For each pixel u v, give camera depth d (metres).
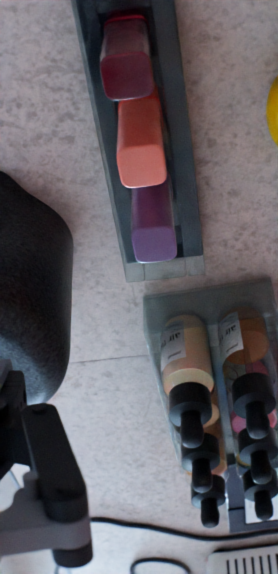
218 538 0.639
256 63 0.319
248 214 0.382
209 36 0.310
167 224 0.293
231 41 0.312
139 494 0.584
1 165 0.360
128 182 0.277
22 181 0.367
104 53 0.243
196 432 0.362
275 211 0.380
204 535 0.641
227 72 0.323
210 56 0.318
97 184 0.369
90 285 0.418
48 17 0.304
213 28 0.307
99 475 0.563
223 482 0.449
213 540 0.639
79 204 0.378
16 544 0.160
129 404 0.496
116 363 0.466
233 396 0.377
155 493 0.583
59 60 0.319
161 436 0.524
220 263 0.406
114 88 0.248
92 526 0.627
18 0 0.297
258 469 0.391
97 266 0.408
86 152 0.355
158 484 0.573
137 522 0.621
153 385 0.482
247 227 0.388
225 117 0.341
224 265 0.407
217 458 0.410
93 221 0.386
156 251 0.301
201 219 0.385
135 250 0.300
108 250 0.400
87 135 0.348
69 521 0.161
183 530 0.633
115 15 0.282
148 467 0.554
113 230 0.390
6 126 0.344
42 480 0.169
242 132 0.346
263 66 0.320
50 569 2.506
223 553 0.654
